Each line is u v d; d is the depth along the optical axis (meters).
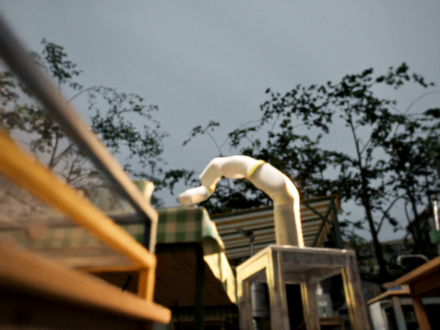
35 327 0.276
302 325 5.587
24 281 0.231
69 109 0.337
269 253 1.071
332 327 5.350
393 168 10.676
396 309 2.338
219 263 1.071
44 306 0.289
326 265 1.102
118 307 0.372
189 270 1.369
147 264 0.539
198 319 0.919
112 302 0.357
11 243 0.439
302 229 6.404
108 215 0.578
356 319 1.047
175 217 0.842
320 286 5.101
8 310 0.248
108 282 1.566
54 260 0.522
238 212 5.210
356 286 1.101
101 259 0.518
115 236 0.424
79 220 0.357
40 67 0.294
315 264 1.091
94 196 0.996
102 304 0.343
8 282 0.233
